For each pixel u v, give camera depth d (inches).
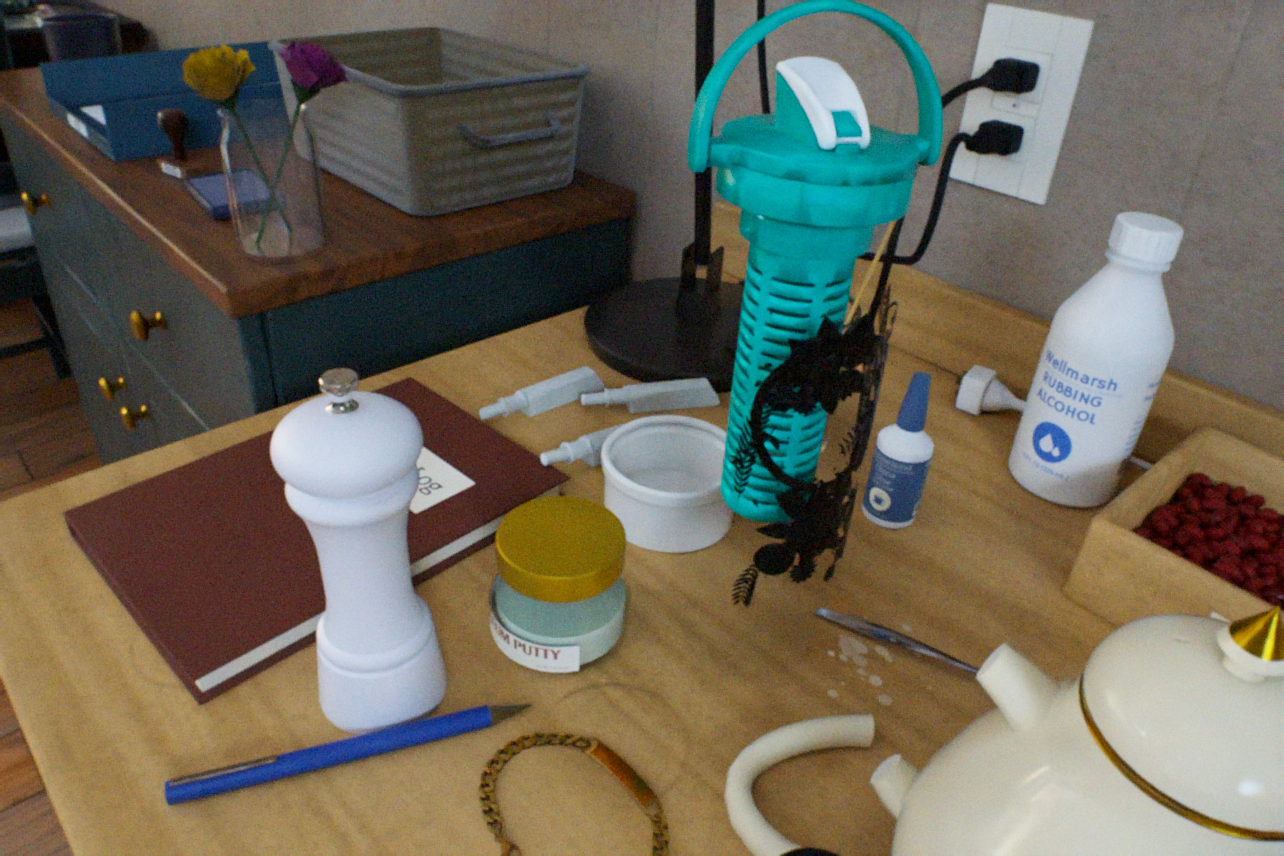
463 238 28.72
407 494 12.40
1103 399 18.83
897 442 18.45
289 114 33.64
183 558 16.32
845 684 15.56
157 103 33.32
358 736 13.65
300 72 23.38
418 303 29.05
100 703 14.16
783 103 11.56
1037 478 20.46
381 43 35.66
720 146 11.07
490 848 12.55
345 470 11.45
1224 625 8.98
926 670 15.93
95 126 36.76
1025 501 20.55
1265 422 19.95
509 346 25.55
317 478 11.43
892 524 19.25
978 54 22.57
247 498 17.95
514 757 13.88
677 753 14.14
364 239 27.69
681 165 31.83
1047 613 17.37
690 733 14.48
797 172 10.65
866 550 18.72
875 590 17.68
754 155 10.86
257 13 53.51
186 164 31.79
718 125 29.97
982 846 9.39
